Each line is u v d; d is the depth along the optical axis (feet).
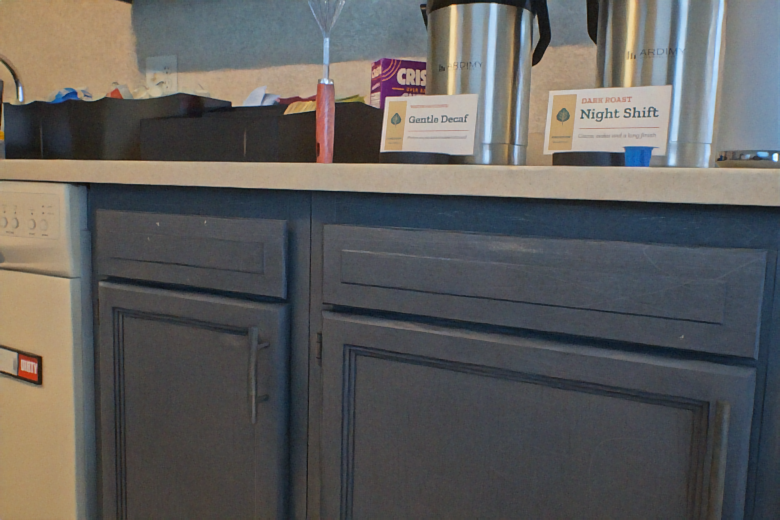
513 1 3.297
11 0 6.844
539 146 4.365
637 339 2.259
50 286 3.621
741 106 2.185
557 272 2.359
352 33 5.007
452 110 3.170
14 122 4.579
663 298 2.201
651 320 2.233
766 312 2.124
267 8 5.352
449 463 2.660
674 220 2.228
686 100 2.899
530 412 2.483
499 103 3.342
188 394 3.309
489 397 2.555
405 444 2.748
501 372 2.502
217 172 2.991
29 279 3.702
